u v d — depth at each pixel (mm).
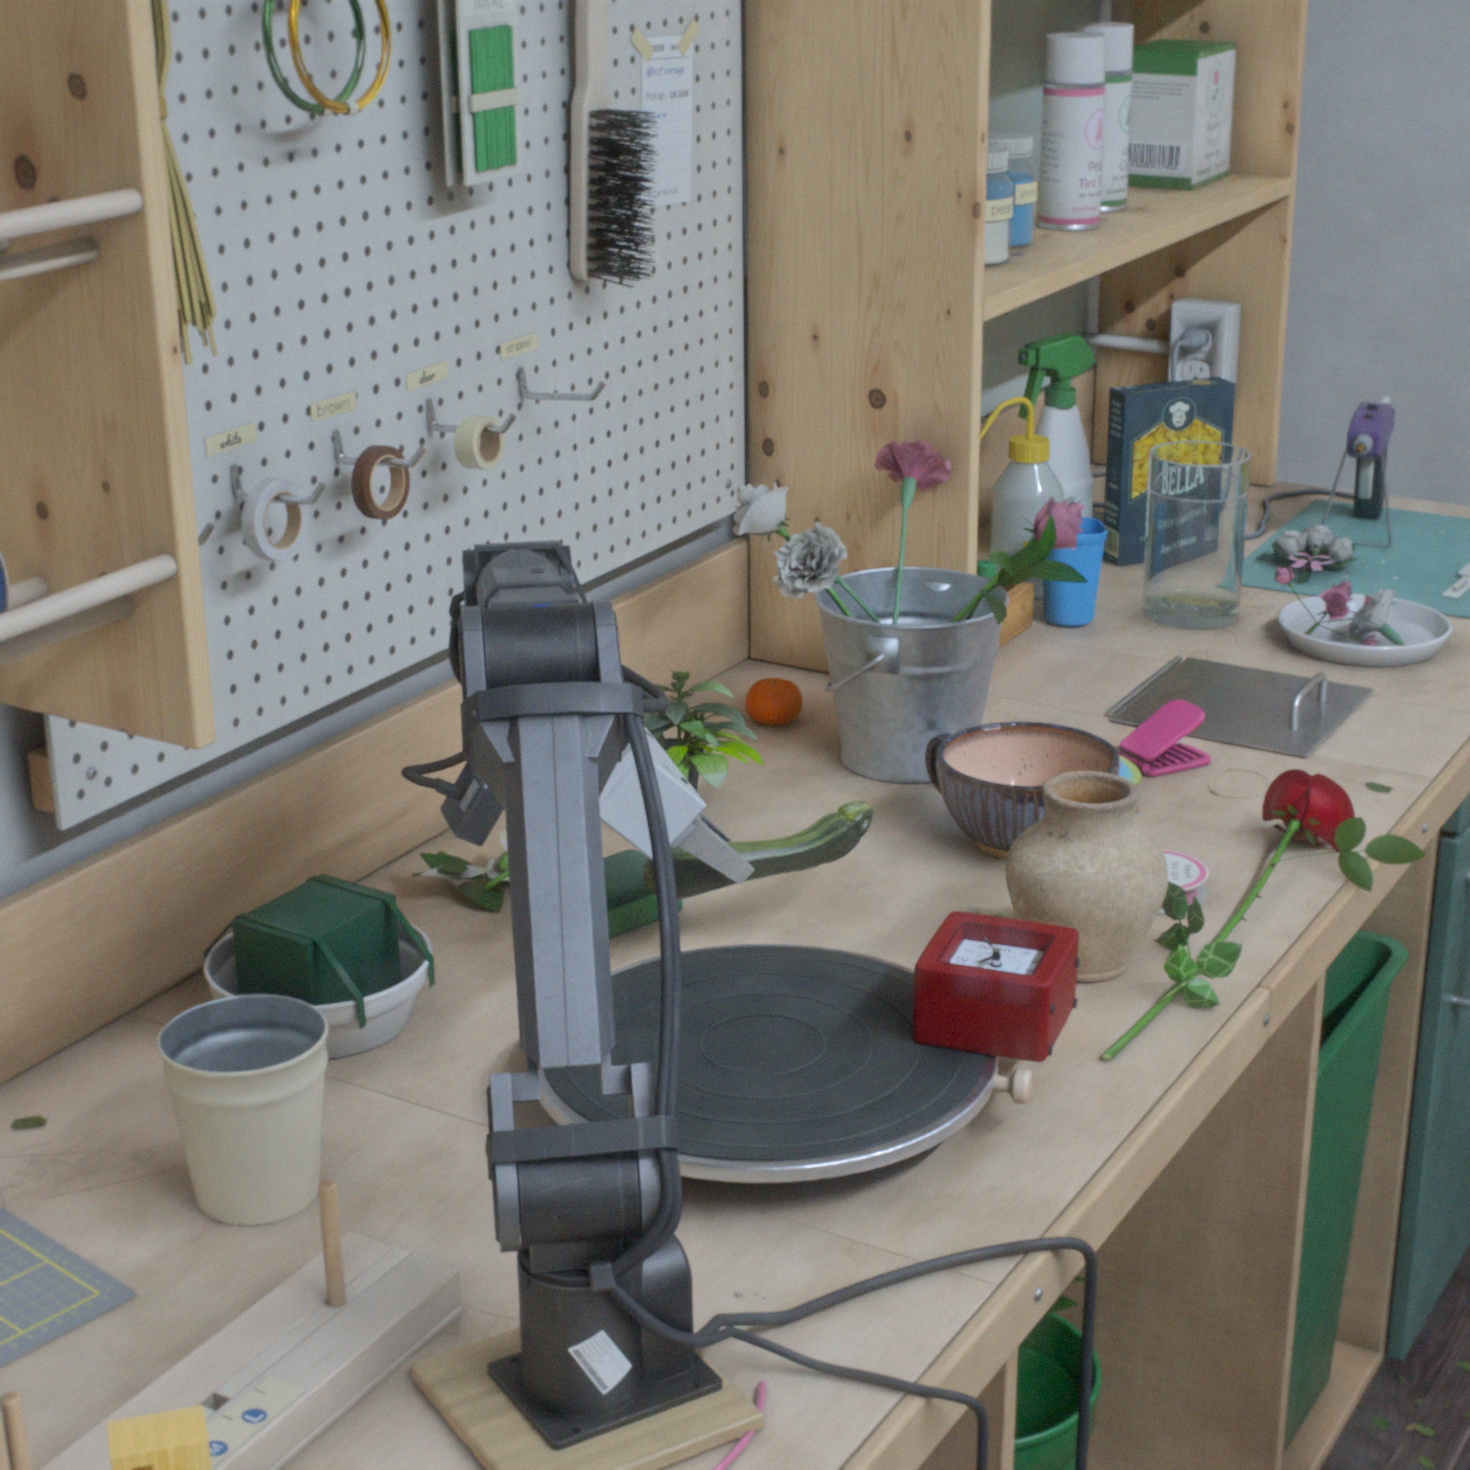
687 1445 1244
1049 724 2007
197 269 1565
